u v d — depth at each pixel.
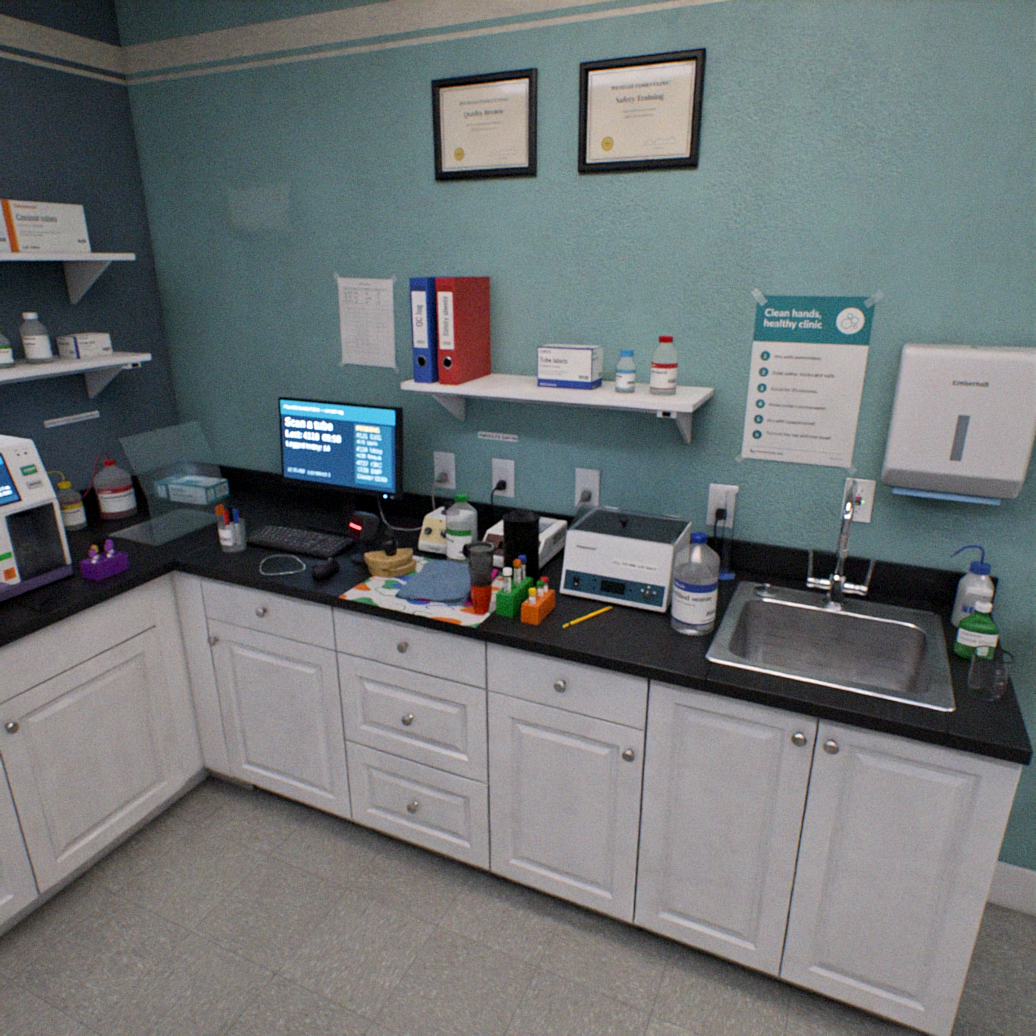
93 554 2.094
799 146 1.789
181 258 2.721
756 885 1.749
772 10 1.731
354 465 2.440
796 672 1.621
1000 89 1.600
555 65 1.970
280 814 2.491
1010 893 2.105
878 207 1.758
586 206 2.046
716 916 1.817
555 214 2.089
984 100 1.617
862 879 1.619
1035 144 1.603
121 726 2.195
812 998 1.865
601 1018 1.818
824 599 1.951
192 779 2.608
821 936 1.715
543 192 2.085
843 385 1.904
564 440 2.287
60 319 2.490
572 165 2.029
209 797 2.572
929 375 1.704
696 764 1.711
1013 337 1.723
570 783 1.886
